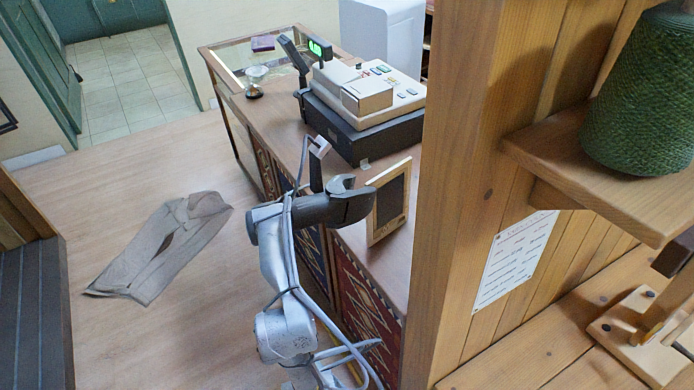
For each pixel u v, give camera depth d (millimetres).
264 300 2025
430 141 554
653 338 992
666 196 398
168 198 2661
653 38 345
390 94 1271
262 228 647
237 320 1949
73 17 4789
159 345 1875
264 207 692
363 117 1266
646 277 1164
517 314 1007
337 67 1400
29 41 2892
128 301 2069
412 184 1255
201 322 1953
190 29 3077
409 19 2723
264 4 3252
